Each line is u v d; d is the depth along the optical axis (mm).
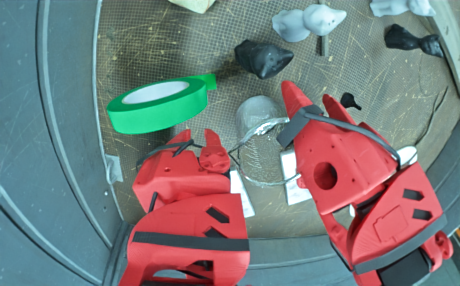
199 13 186
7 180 73
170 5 174
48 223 132
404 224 57
